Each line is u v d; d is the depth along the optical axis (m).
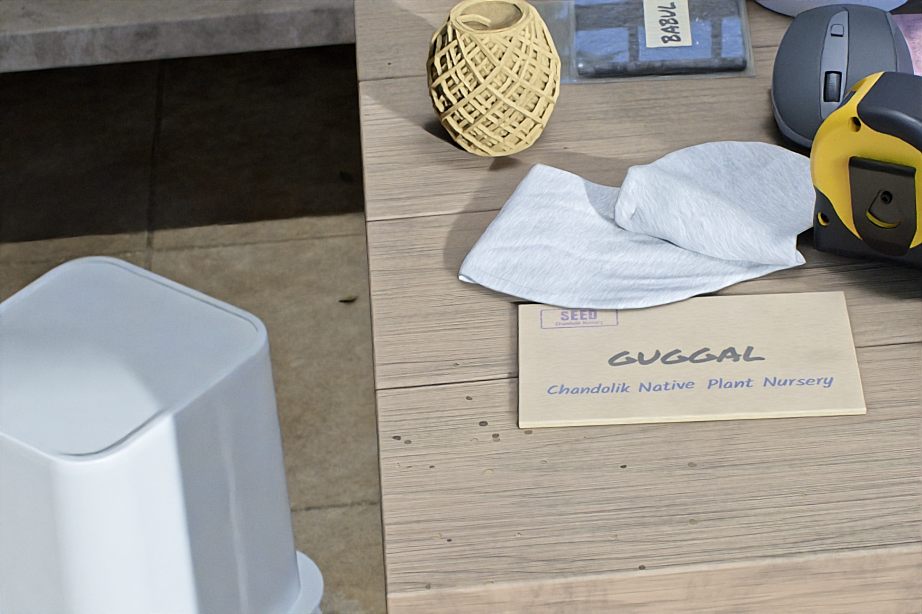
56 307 2.189
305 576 2.256
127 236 2.892
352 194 2.940
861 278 1.224
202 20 2.654
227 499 2.120
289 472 2.513
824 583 1.062
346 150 3.023
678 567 1.055
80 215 2.936
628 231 1.264
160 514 2.058
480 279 1.232
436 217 1.291
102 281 2.218
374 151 1.349
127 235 2.894
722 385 1.153
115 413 2.056
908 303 1.204
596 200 1.281
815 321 1.190
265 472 2.152
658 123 1.356
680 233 1.243
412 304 1.227
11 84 3.205
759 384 1.152
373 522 2.440
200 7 2.668
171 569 2.083
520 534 1.078
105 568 2.038
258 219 2.906
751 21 1.445
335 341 2.696
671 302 1.210
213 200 2.946
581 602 1.058
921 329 1.186
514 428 1.140
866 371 1.161
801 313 1.196
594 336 1.190
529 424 1.139
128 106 3.142
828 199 1.220
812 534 1.067
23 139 3.089
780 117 1.324
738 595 1.061
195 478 2.082
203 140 3.062
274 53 3.234
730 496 1.092
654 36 1.416
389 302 1.229
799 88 1.324
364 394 2.614
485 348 1.193
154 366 2.107
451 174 1.325
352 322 2.723
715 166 1.312
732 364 1.166
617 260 1.242
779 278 1.228
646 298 1.209
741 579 1.058
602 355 1.177
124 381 2.092
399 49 1.441
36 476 2.026
